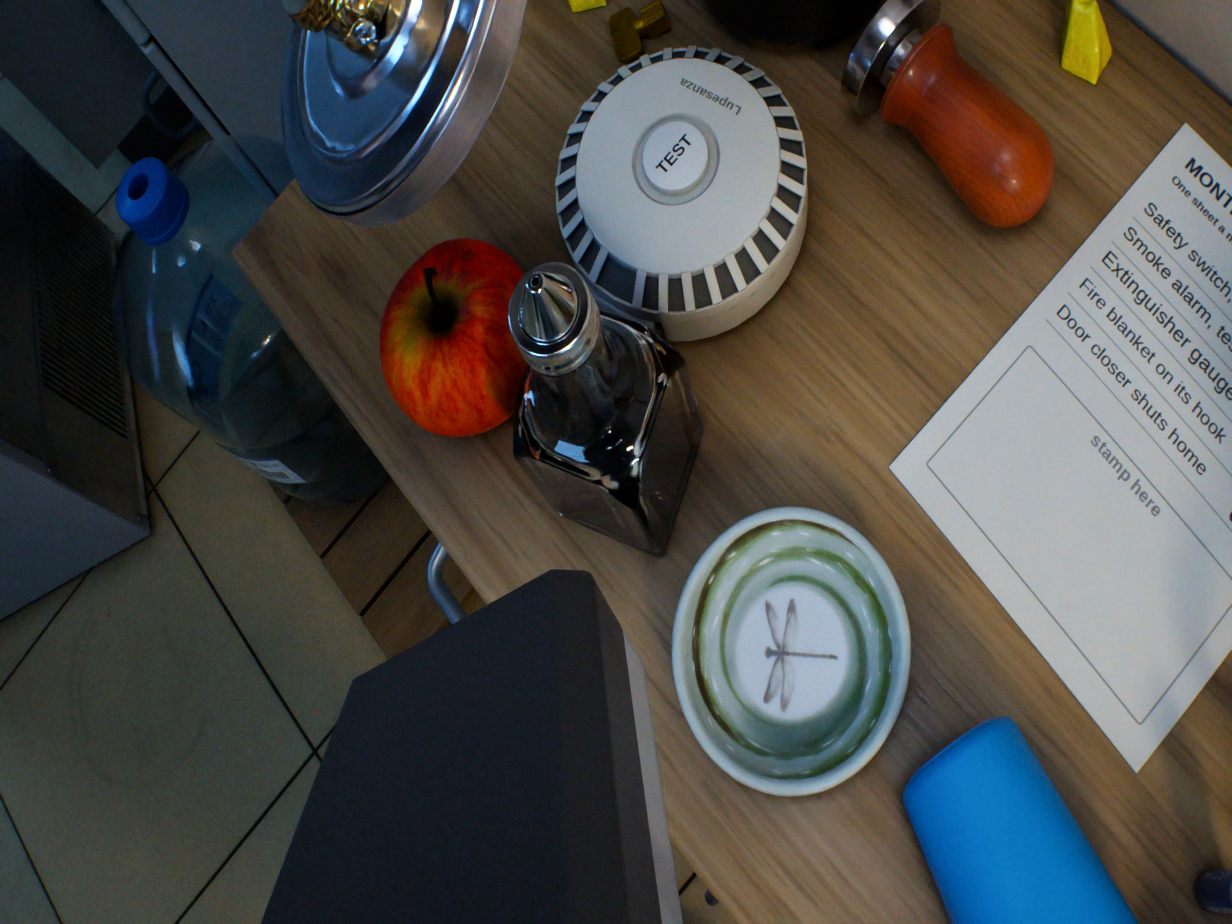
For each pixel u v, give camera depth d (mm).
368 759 61
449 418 429
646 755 60
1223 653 387
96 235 1561
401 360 419
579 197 447
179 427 1520
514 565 452
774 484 441
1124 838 377
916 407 438
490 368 420
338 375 493
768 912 395
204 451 1500
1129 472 413
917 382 441
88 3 1384
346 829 57
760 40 487
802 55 495
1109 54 464
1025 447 424
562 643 59
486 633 64
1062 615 404
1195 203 439
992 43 479
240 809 1343
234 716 1380
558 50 521
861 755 383
